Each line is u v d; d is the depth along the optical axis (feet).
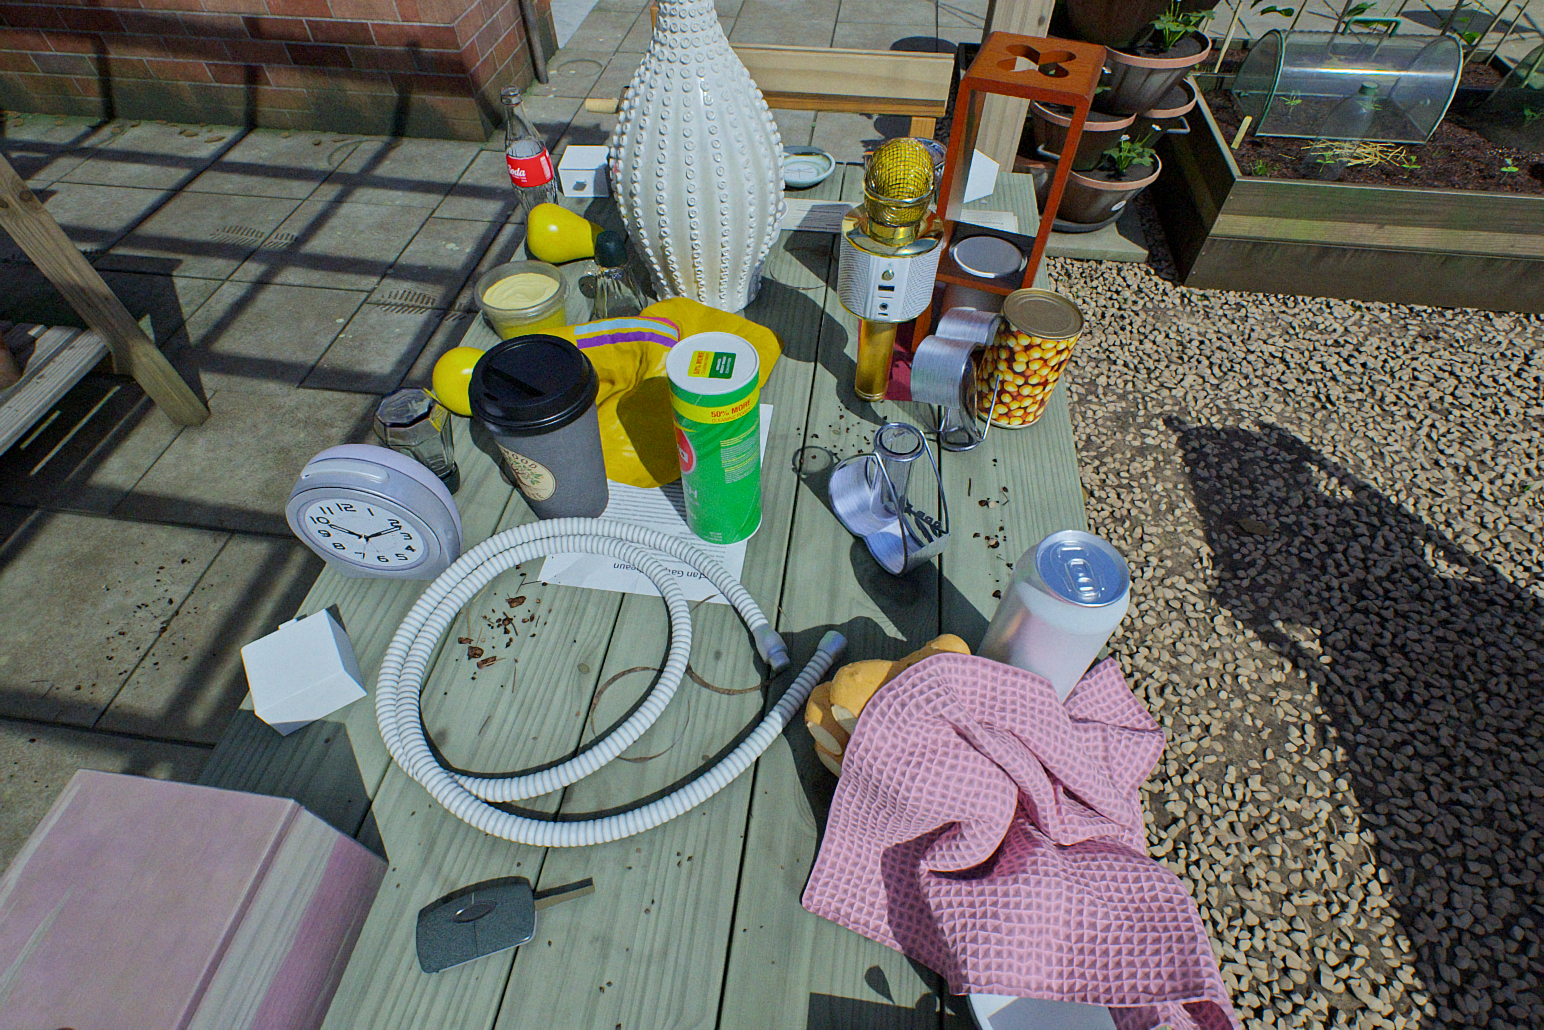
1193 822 4.082
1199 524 5.325
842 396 2.528
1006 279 2.360
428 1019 1.451
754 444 1.892
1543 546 5.220
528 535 2.066
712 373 1.732
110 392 6.218
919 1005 1.461
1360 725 4.429
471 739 1.796
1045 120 6.563
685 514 2.216
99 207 8.029
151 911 1.188
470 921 1.518
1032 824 1.561
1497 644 4.723
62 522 5.387
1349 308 6.868
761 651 1.883
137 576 5.095
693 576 2.080
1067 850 1.503
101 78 8.928
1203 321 6.766
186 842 1.252
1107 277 7.152
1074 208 7.130
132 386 6.278
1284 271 6.798
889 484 1.857
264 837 1.256
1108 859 1.455
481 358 1.877
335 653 1.792
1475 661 4.706
